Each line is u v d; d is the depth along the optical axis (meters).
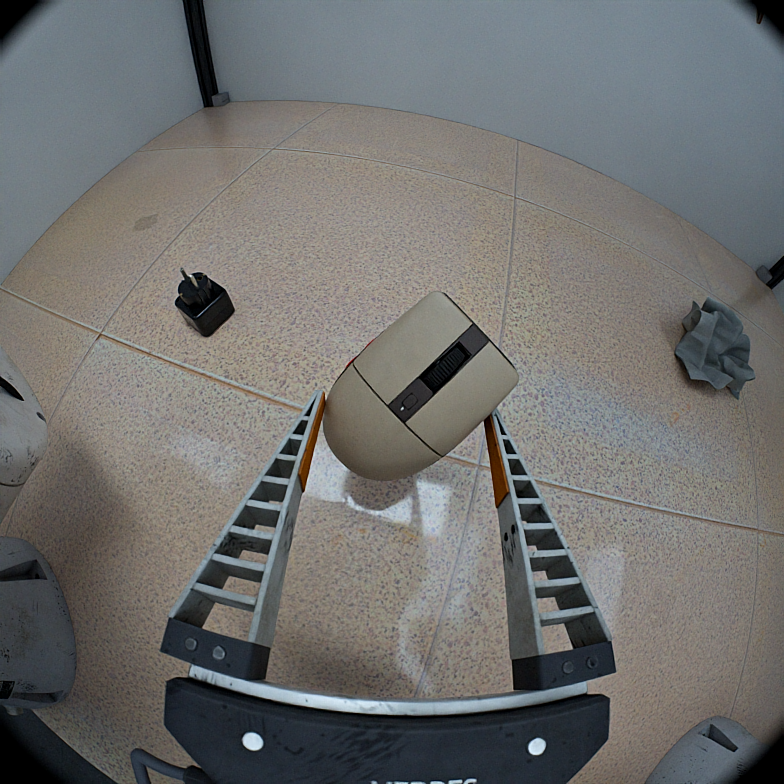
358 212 0.441
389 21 0.461
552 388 0.337
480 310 0.375
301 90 0.657
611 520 0.275
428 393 0.140
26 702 0.085
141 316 0.334
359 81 0.616
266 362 0.321
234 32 0.496
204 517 0.249
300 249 0.397
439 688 0.201
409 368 0.141
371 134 0.581
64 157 0.376
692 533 0.269
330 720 0.057
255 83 0.643
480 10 0.396
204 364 0.314
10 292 0.339
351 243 0.408
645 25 0.286
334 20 0.471
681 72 0.332
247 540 0.104
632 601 0.237
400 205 0.457
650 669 0.200
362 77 0.605
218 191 0.456
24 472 0.103
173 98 0.567
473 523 0.269
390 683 0.202
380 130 0.595
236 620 0.213
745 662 0.180
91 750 0.106
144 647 0.184
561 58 0.437
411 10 0.428
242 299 0.354
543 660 0.074
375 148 0.547
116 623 0.188
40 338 0.306
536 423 0.317
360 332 0.346
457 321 0.139
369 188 0.474
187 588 0.081
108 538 0.223
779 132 0.281
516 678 0.082
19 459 0.096
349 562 0.247
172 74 0.513
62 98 0.289
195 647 0.067
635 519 0.276
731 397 0.365
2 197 0.278
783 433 0.348
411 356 0.140
